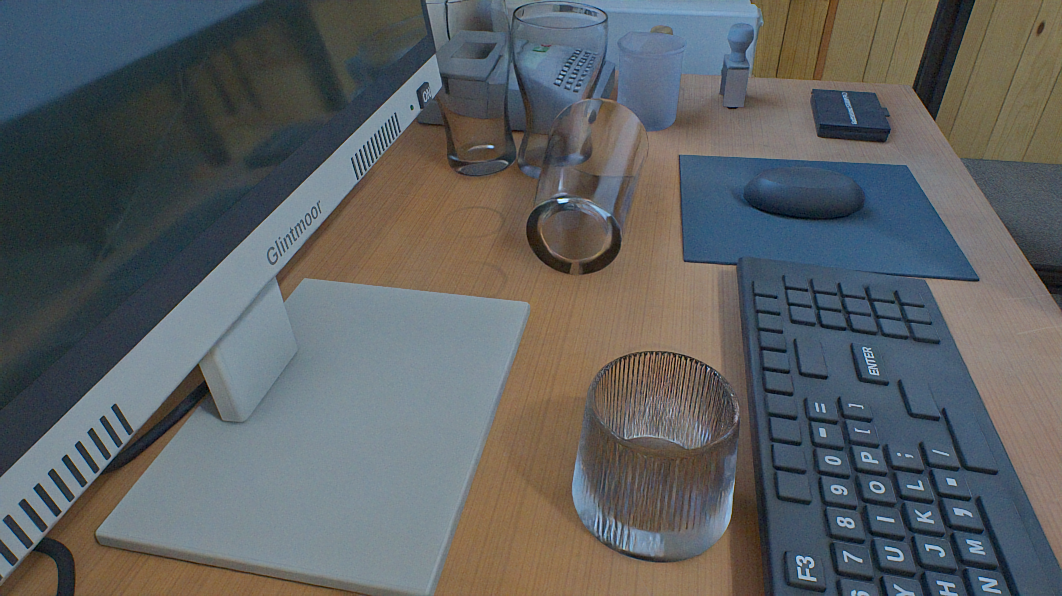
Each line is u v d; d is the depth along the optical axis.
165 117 0.270
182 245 0.279
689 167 0.693
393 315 0.488
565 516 0.367
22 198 0.214
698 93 0.868
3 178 0.208
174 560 0.349
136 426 0.259
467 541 0.355
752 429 0.393
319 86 0.377
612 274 0.548
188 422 0.408
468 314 0.488
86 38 0.236
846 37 2.267
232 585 0.337
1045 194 2.193
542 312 0.510
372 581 0.324
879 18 2.216
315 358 0.452
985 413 0.401
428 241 0.593
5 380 0.209
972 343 0.475
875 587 0.306
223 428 0.403
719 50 0.959
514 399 0.438
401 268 0.560
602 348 0.476
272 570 0.332
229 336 0.382
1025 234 2.002
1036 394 0.434
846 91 0.821
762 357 0.428
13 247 0.211
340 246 0.588
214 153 0.297
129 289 0.254
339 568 0.329
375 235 0.602
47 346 0.222
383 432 0.399
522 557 0.347
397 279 0.547
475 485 0.384
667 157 0.720
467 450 0.387
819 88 0.876
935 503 0.348
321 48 0.379
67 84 0.229
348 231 0.608
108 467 0.385
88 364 0.238
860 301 0.478
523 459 0.398
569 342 0.482
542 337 0.487
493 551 0.350
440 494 0.363
